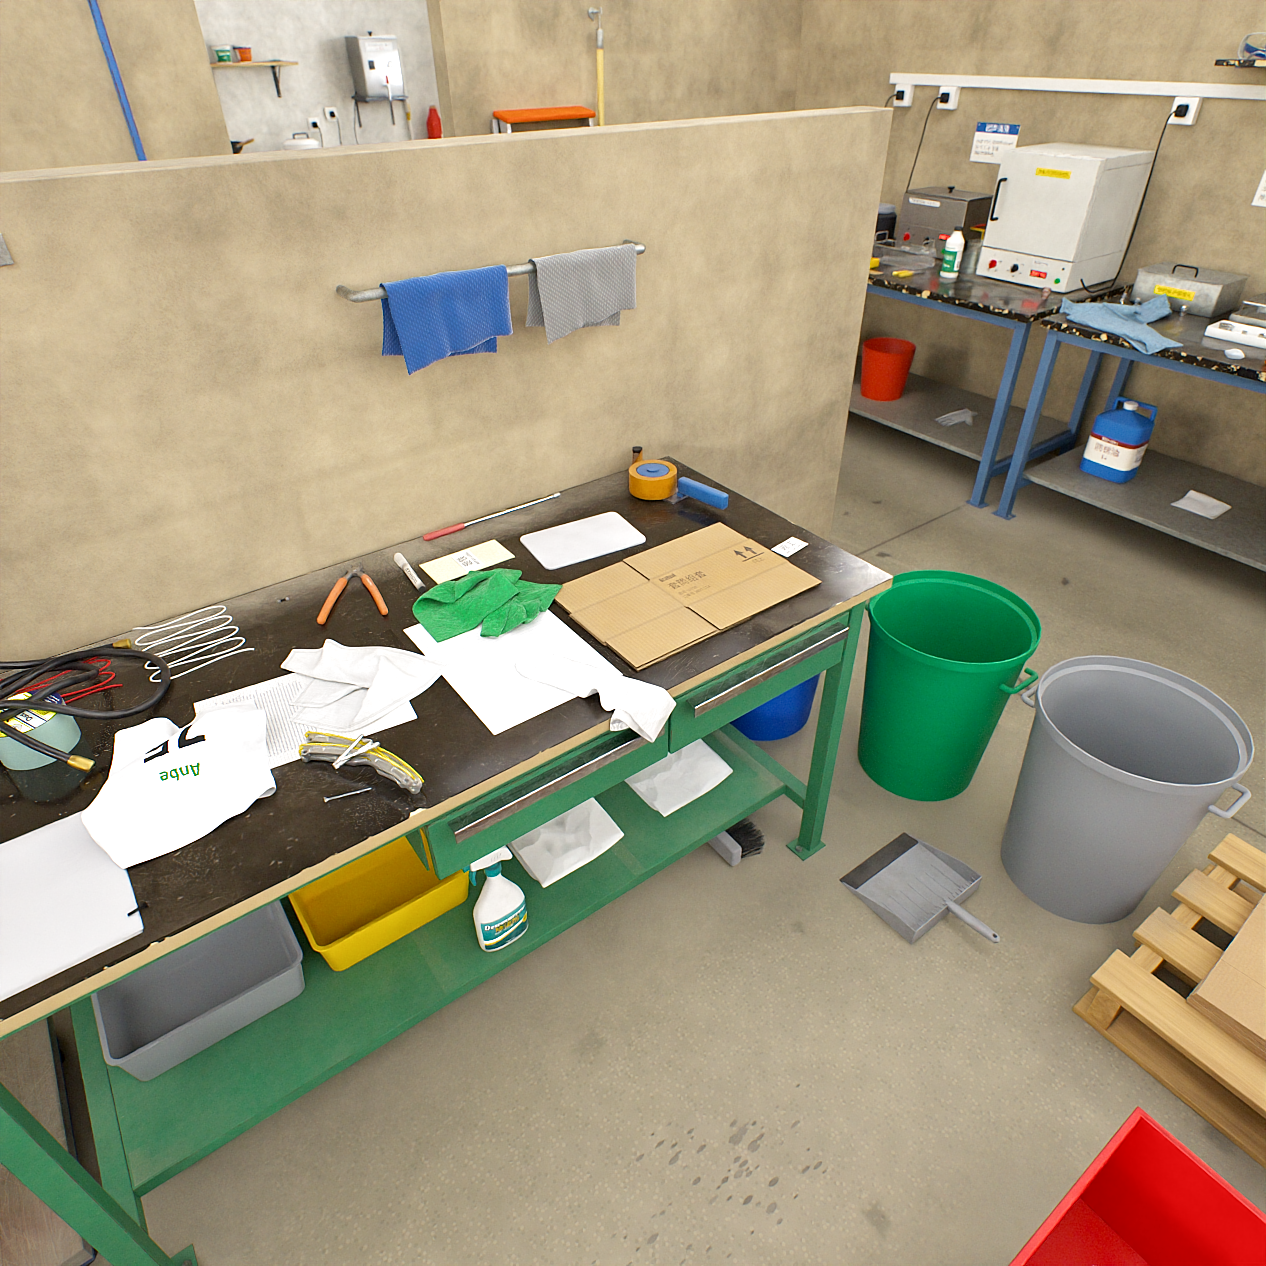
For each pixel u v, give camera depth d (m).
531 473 1.826
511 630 1.446
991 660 2.161
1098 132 3.289
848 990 1.744
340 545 1.632
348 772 1.172
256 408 1.417
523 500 1.848
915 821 2.114
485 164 1.453
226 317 1.324
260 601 1.529
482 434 1.706
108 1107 1.419
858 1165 1.475
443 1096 1.577
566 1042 1.659
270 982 1.485
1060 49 3.293
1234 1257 1.077
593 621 1.455
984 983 1.754
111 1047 1.401
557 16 3.464
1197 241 3.152
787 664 1.506
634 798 1.974
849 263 2.111
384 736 1.232
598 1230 1.399
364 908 1.729
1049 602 2.914
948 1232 1.392
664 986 1.755
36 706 1.167
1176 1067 1.592
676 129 1.642
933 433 3.688
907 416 3.852
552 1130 1.527
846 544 3.254
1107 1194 1.228
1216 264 3.129
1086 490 3.221
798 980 1.763
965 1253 1.368
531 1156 1.492
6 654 1.364
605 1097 1.573
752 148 1.770
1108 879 1.758
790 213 1.917
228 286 1.305
